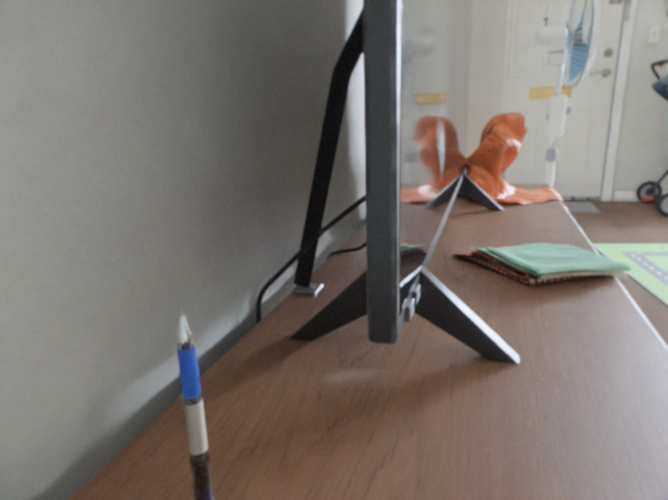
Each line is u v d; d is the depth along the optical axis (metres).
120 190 0.385
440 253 0.797
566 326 0.521
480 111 1.547
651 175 3.973
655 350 0.466
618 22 3.778
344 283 0.674
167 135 0.437
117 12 0.375
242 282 0.585
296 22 0.707
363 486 0.310
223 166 0.531
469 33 1.058
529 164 4.205
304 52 0.742
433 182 0.524
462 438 0.351
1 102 0.291
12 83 0.297
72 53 0.337
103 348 0.376
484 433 0.355
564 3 3.842
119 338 0.391
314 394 0.411
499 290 0.628
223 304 0.544
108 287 0.377
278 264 0.684
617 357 0.455
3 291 0.297
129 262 0.398
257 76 0.598
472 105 1.549
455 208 1.150
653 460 0.325
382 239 0.332
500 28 1.472
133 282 0.403
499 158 1.192
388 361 0.461
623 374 0.427
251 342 0.510
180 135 0.455
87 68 0.349
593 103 3.959
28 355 0.315
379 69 0.303
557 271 0.627
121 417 0.399
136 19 0.394
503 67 1.497
